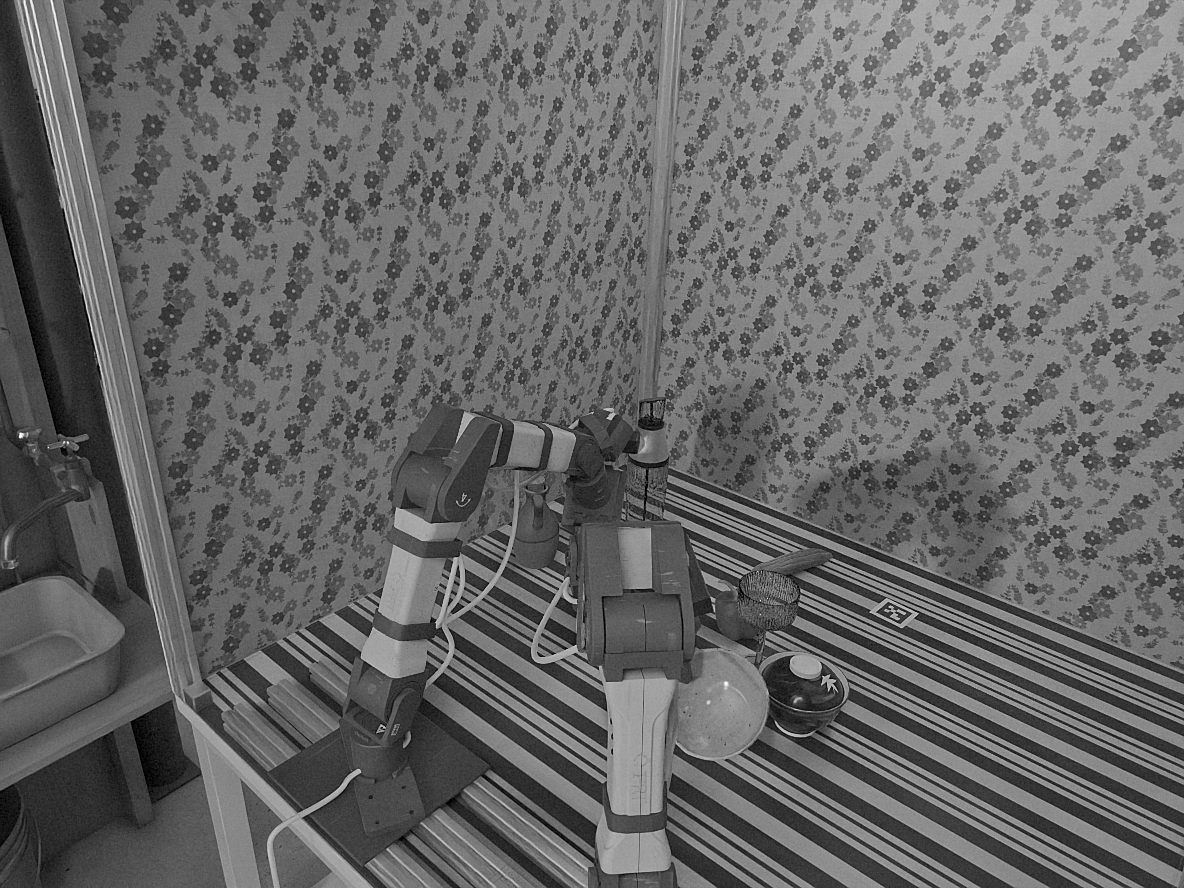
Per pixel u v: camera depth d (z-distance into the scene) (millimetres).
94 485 1446
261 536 1286
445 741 1144
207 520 1210
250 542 1275
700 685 1155
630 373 1877
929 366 1503
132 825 1978
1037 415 1410
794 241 1596
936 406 1517
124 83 962
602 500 1327
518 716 1241
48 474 1572
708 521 1755
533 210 1502
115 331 1015
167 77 993
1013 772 1180
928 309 1473
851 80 1439
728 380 1790
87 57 927
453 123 1317
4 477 1585
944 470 1544
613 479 1363
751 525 1747
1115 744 1234
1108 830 1098
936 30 1332
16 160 1452
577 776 1146
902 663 1378
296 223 1172
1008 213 1346
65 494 1363
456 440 1056
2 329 1418
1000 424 1454
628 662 748
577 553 1007
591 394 1794
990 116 1320
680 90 1654
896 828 1089
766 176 1593
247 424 1210
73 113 911
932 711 1282
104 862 1890
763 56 1526
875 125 1436
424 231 1339
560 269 1602
